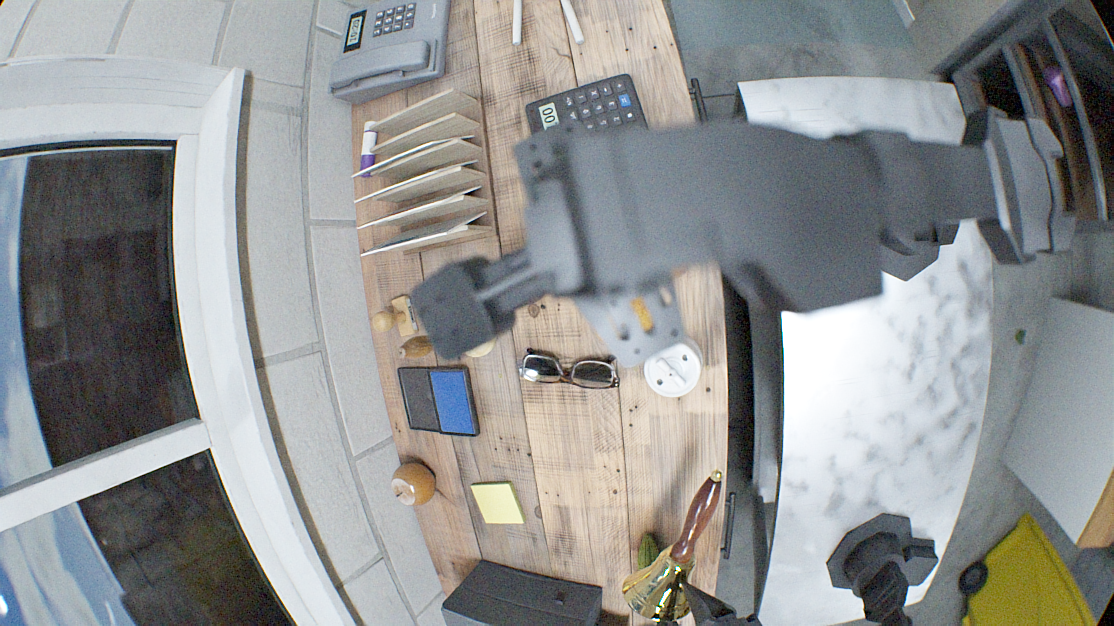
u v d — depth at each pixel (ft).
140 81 0.874
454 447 2.126
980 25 1.079
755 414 3.802
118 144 1.007
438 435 2.142
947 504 1.452
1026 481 1.810
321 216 1.948
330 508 1.799
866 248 0.353
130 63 0.712
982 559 2.608
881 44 2.760
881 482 1.687
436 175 1.618
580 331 1.740
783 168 0.350
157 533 6.497
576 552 1.937
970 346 1.360
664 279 0.403
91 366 5.538
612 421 1.748
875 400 1.681
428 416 2.133
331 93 1.781
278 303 1.680
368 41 1.729
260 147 1.537
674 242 0.372
